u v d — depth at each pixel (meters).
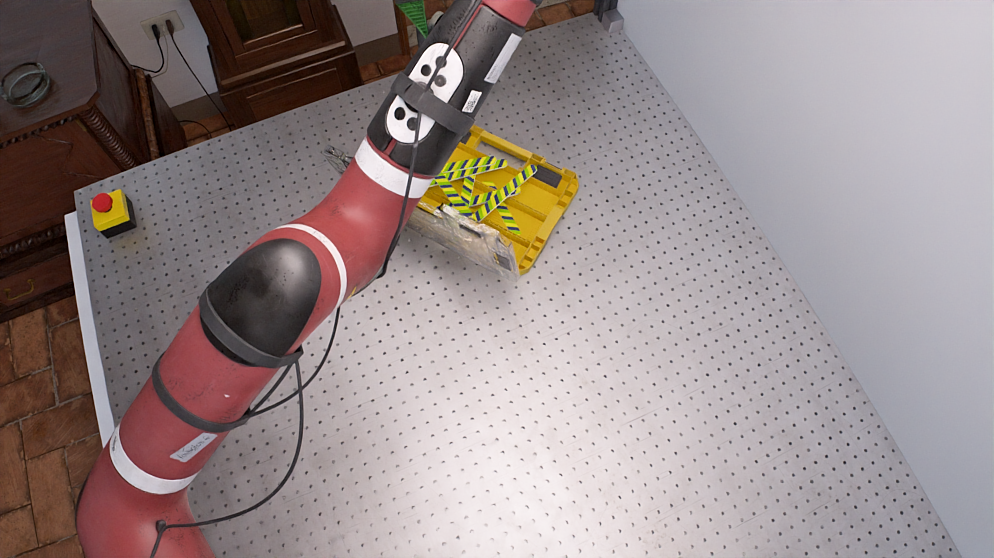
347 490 1.085
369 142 0.686
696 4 1.212
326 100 1.427
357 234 0.688
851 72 0.917
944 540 1.045
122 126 1.706
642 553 1.046
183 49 2.036
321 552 1.042
